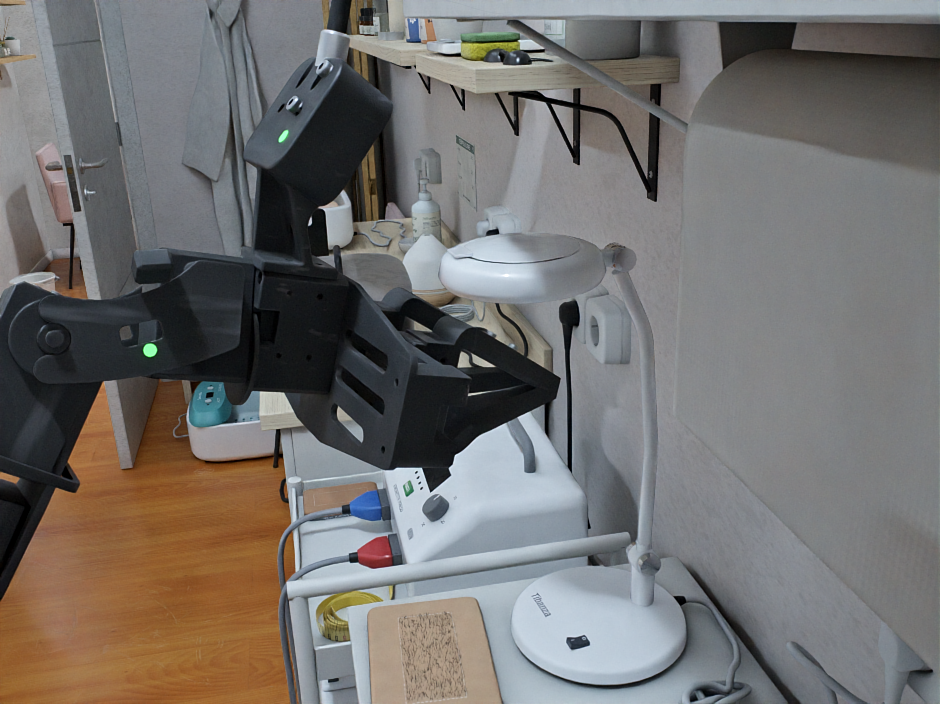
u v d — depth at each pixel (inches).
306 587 41.27
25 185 220.82
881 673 27.85
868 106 17.04
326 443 13.96
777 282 19.77
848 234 17.04
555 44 28.59
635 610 36.37
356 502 52.71
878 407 16.72
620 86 29.44
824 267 17.95
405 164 125.02
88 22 126.44
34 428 11.48
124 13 134.20
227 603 95.00
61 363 11.42
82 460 127.45
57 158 212.86
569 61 28.88
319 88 12.54
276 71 141.13
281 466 123.47
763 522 34.29
